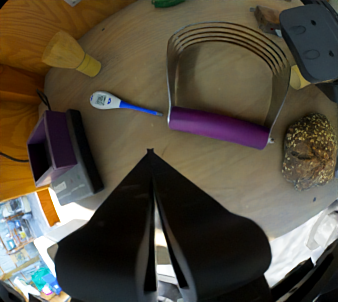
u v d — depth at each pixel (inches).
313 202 5.32
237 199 6.53
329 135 3.65
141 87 7.22
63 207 9.79
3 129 5.46
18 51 4.09
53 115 5.95
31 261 66.05
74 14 5.29
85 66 6.52
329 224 7.52
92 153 8.29
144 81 7.16
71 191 7.40
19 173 6.89
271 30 4.74
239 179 6.46
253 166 6.25
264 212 6.21
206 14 5.92
